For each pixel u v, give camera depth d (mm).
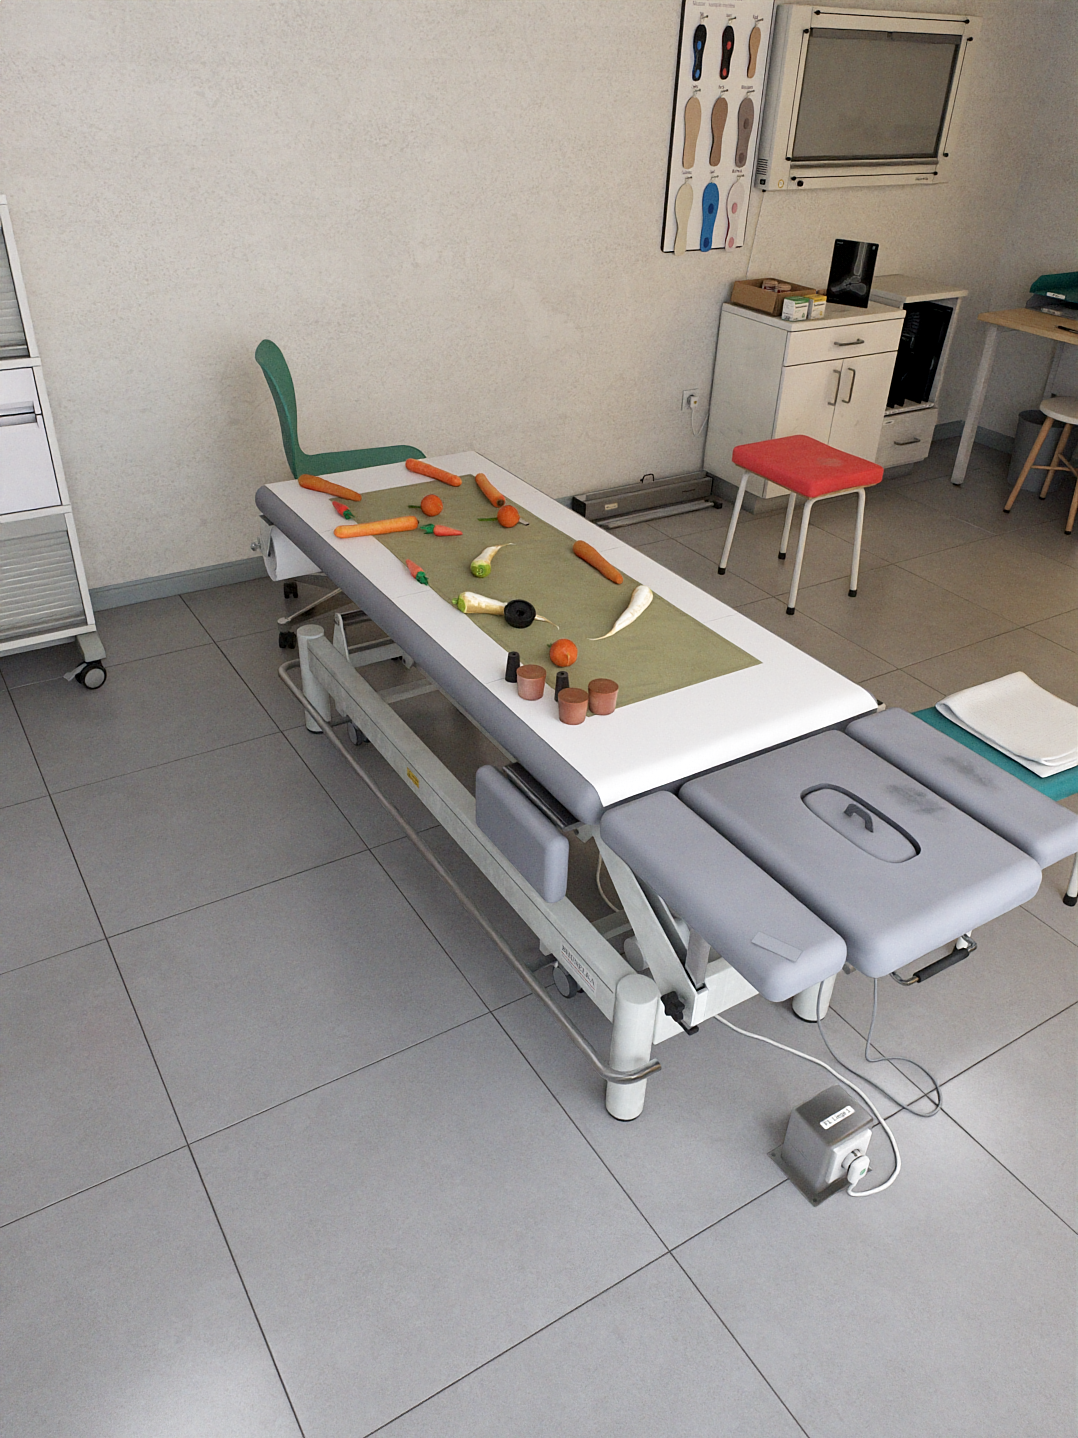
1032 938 2408
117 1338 1610
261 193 3244
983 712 2331
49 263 3037
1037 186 4858
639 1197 1836
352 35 3171
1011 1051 2133
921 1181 1881
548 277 3885
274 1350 1604
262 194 3247
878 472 3609
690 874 1477
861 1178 1882
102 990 2184
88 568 3504
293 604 3664
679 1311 1674
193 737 2964
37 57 2802
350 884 2480
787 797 1636
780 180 4110
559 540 2431
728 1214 1816
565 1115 1970
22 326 2709
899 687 3332
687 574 3981
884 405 4520
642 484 4445
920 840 1558
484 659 1960
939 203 4721
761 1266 1740
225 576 3752
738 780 1669
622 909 2441
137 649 3365
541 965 2070
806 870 1493
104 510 3443
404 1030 2124
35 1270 1693
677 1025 1901
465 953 2307
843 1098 1859
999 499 4765
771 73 3944
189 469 3526
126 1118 1932
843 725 1878
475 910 2140
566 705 1761
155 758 2874
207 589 3737
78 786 2758
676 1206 1824
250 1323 1635
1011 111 4689
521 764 1783
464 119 3459
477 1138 1923
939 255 4872
